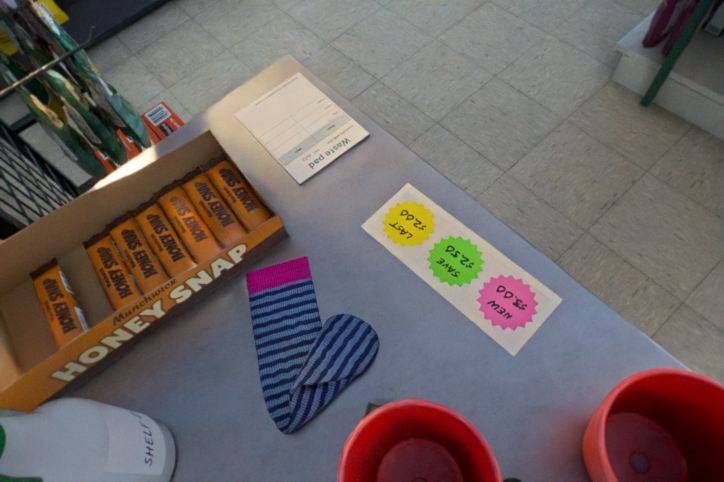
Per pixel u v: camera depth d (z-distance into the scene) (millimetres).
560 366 430
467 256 490
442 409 334
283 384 447
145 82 1948
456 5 1951
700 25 1433
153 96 1902
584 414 409
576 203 1457
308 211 540
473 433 326
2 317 516
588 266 1358
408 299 477
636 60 1554
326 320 476
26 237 499
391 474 397
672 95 1534
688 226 1381
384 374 445
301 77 638
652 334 1250
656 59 1513
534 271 475
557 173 1515
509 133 1611
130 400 460
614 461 383
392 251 504
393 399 433
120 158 690
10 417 297
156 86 1928
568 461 394
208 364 468
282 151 581
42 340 500
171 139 617
